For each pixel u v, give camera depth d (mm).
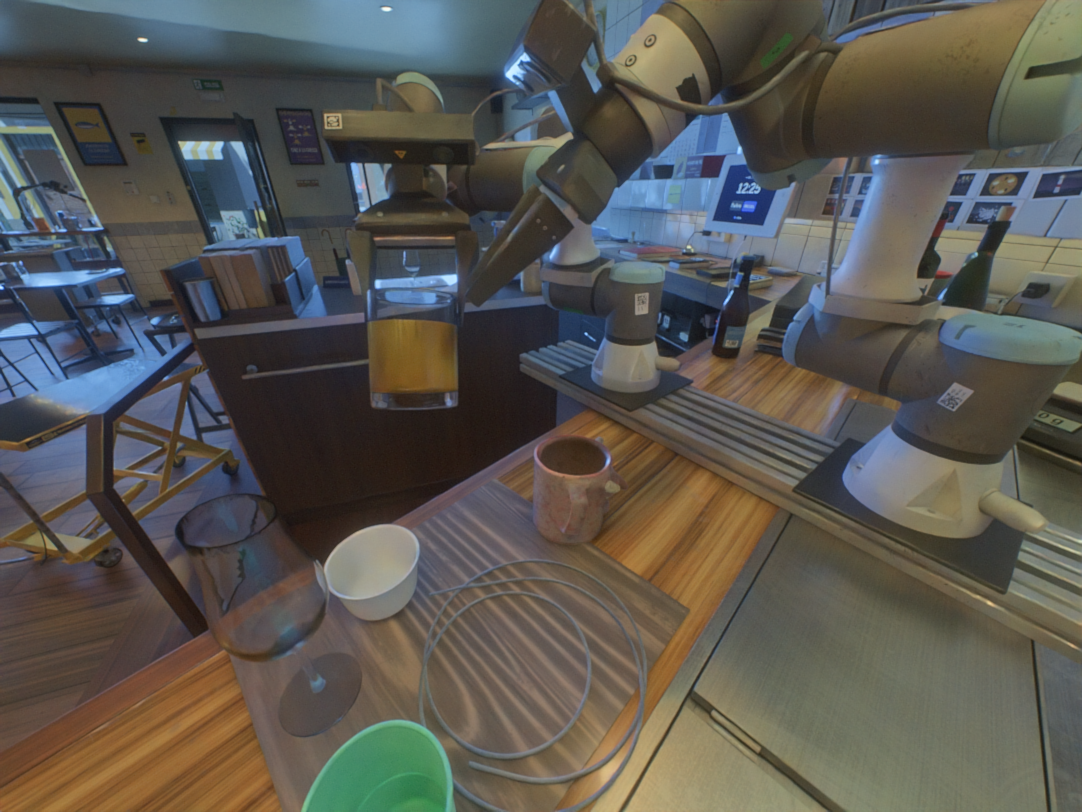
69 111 4437
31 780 290
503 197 449
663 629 377
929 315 414
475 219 531
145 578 1628
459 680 341
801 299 1037
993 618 381
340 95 5062
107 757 301
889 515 433
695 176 1808
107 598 1550
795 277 1745
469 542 473
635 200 2128
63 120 4447
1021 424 365
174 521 1907
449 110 5472
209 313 1334
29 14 3108
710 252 2275
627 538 478
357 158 342
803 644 363
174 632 1426
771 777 294
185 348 1329
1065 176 779
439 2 3043
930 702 321
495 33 3682
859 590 410
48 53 3972
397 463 1844
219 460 2114
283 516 1796
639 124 250
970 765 287
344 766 224
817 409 739
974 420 372
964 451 386
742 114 278
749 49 237
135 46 3829
